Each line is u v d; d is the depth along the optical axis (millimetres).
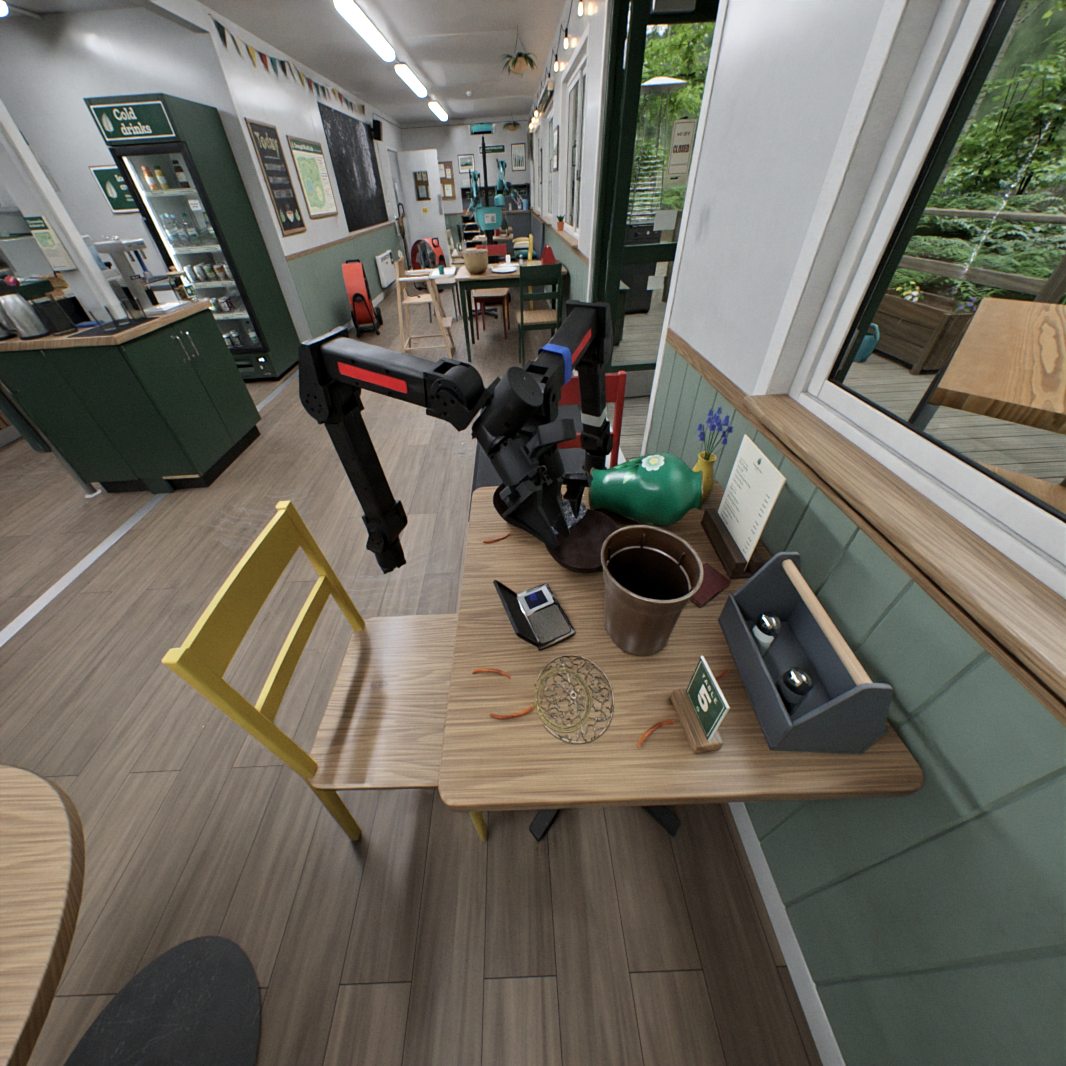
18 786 555
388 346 4657
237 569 698
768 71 830
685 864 1028
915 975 588
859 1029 696
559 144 3987
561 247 4141
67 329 2059
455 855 1065
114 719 1397
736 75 944
